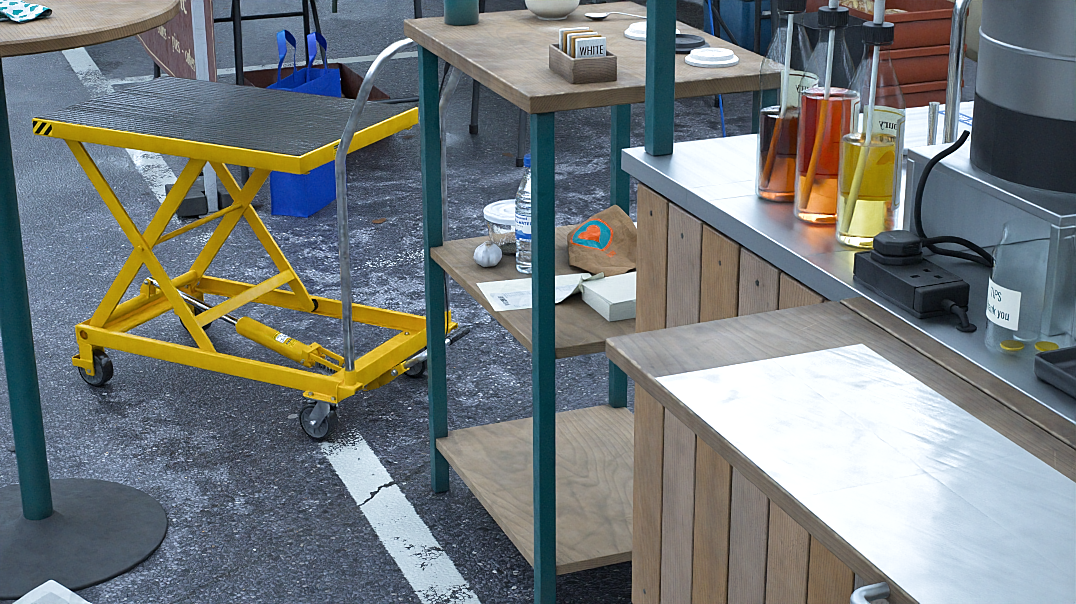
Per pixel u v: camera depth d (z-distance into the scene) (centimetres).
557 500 321.0
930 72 623.4
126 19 284.6
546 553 296.0
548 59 288.7
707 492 238.2
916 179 199.3
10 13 284.0
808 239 209.4
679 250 236.3
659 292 244.4
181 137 364.7
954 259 202.3
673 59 240.0
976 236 205.1
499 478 329.6
